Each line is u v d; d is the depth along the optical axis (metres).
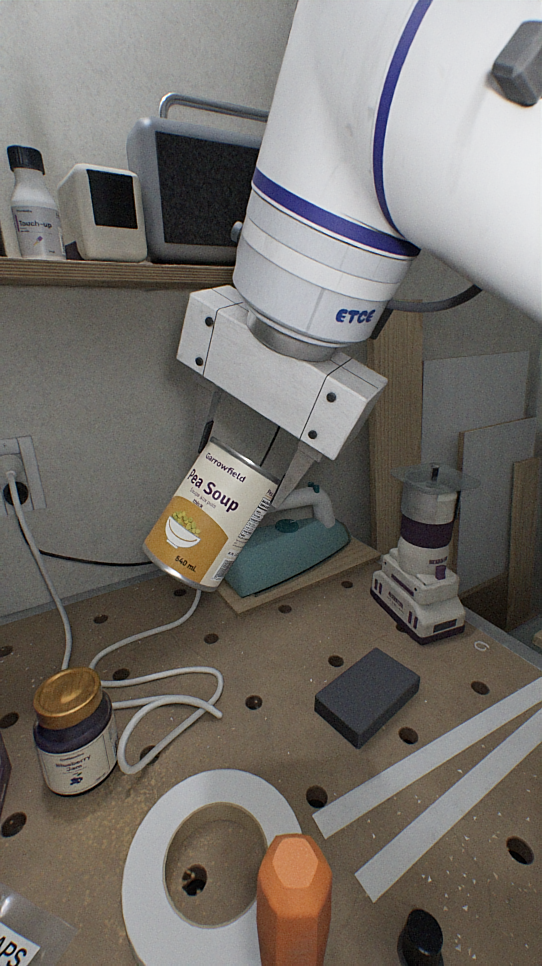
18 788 0.445
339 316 0.238
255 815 0.399
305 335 0.251
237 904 0.360
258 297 0.241
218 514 0.342
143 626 0.663
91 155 0.562
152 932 0.327
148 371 0.685
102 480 0.703
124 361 0.662
